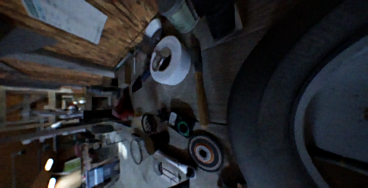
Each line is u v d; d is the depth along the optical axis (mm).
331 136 84
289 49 77
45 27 343
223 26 164
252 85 97
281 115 82
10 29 316
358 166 58
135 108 472
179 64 211
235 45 181
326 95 84
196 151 227
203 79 227
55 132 1440
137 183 2408
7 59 566
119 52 557
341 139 81
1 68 642
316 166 81
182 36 270
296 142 81
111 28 370
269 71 87
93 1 263
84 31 372
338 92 81
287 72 78
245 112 102
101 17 313
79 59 609
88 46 480
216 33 184
